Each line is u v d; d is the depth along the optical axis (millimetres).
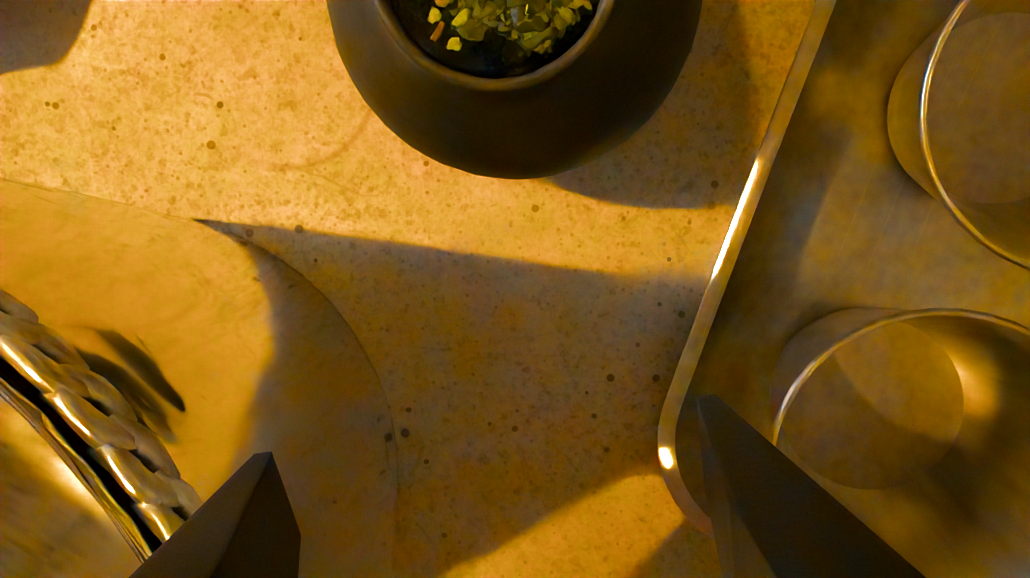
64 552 345
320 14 315
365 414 271
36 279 149
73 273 161
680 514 328
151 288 183
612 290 320
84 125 326
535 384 326
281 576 90
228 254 263
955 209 230
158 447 128
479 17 225
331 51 316
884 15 297
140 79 322
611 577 333
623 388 324
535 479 330
